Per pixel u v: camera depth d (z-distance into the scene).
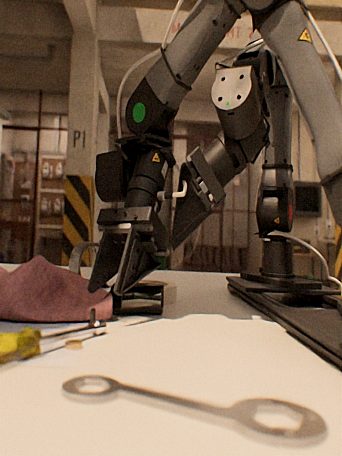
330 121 0.565
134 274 0.645
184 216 0.708
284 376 0.434
